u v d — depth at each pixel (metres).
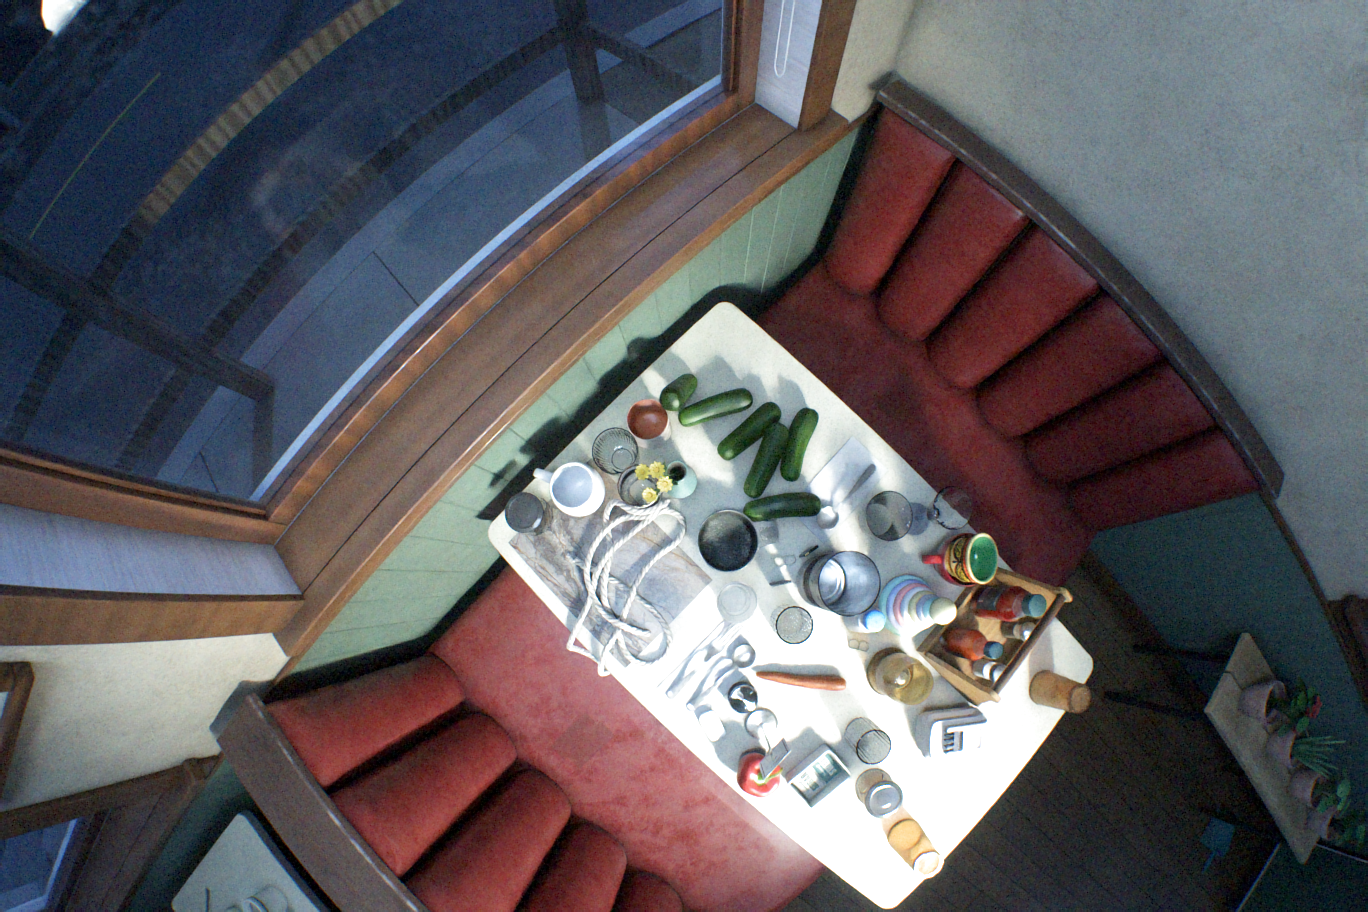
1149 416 0.881
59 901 0.415
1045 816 1.494
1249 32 0.328
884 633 0.944
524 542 0.980
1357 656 0.671
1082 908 1.385
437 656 1.213
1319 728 0.894
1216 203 0.566
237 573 0.555
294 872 0.828
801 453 0.977
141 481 0.410
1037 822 1.491
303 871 1.351
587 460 1.014
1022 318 1.004
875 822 0.865
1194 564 1.155
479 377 0.731
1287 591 0.859
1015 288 0.967
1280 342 0.601
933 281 1.132
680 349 1.061
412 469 0.703
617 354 0.997
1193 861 1.381
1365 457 0.517
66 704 0.304
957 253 1.021
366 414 0.686
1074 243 0.790
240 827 0.823
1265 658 1.042
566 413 1.014
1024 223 0.867
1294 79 0.316
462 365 0.736
